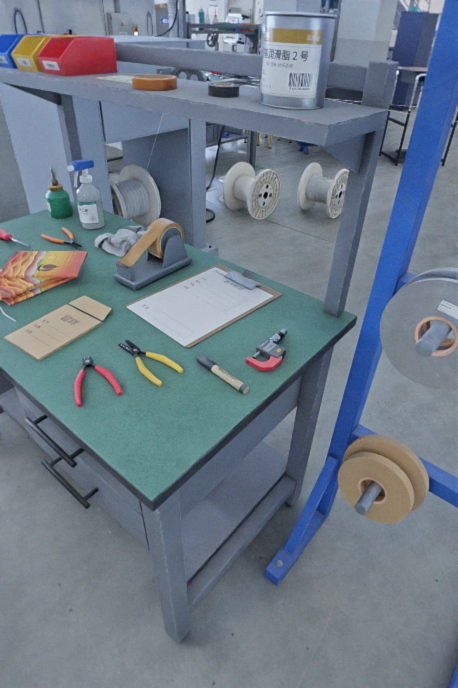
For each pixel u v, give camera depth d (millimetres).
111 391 798
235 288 1103
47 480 1547
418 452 1703
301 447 1280
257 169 4721
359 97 5001
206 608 1228
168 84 817
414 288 759
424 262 3053
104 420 741
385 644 1165
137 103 822
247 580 1295
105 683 1075
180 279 1138
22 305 1017
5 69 1087
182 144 2568
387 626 1202
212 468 938
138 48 1040
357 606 1243
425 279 750
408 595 1270
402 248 831
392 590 1281
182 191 2753
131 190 2657
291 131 643
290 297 1084
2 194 3024
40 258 1125
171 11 3797
